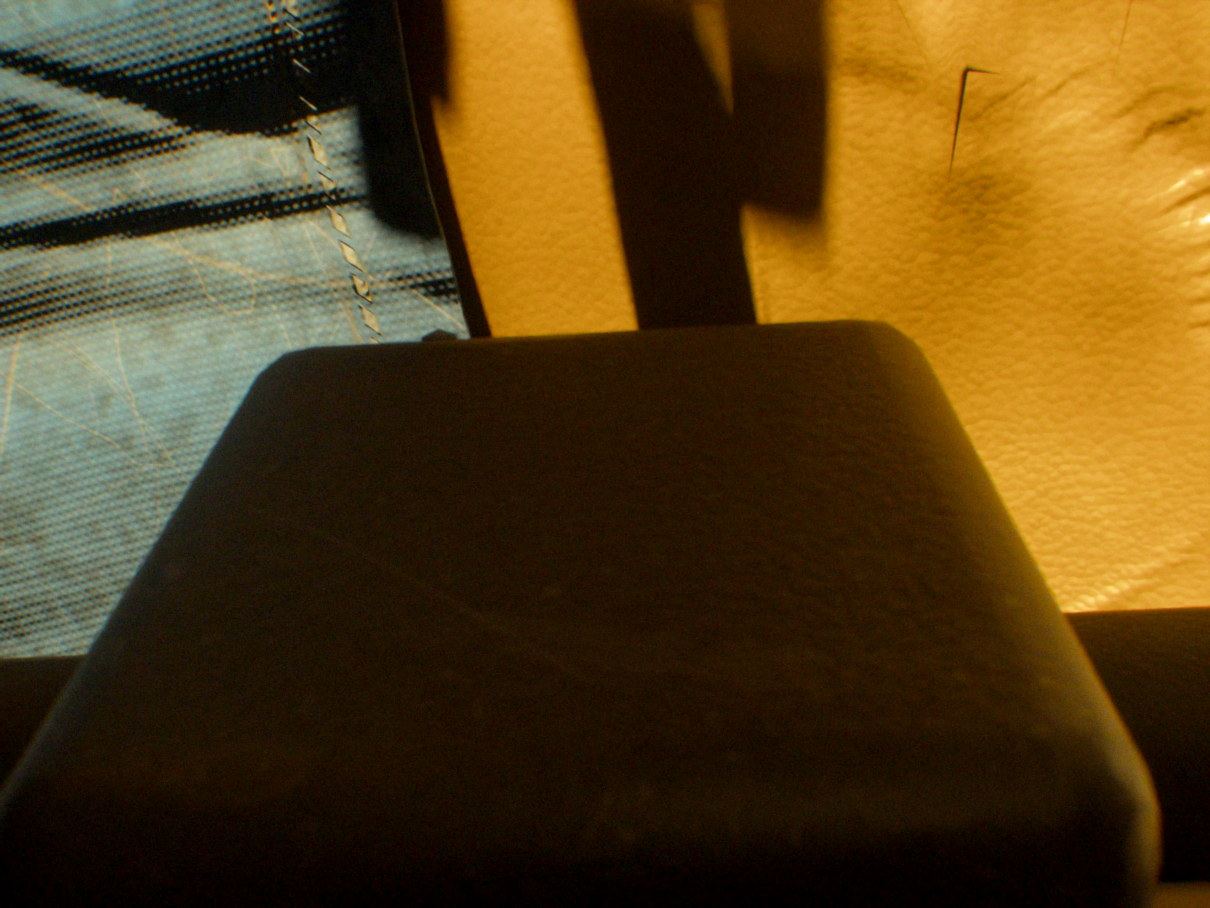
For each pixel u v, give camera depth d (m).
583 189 0.159
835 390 0.056
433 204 0.156
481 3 0.153
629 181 0.157
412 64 0.158
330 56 0.153
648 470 0.051
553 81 0.155
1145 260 0.148
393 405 0.057
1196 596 0.160
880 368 0.058
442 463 0.052
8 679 0.080
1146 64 0.140
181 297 0.168
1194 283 0.148
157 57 0.159
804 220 0.156
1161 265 0.148
